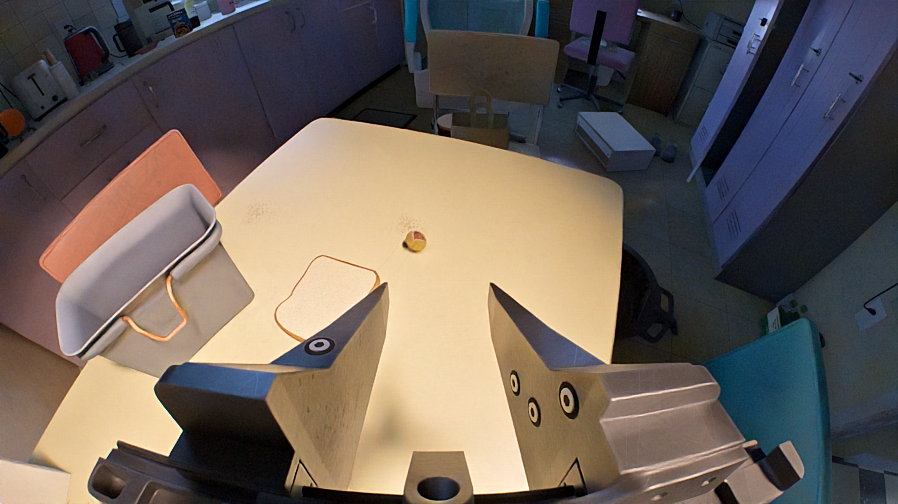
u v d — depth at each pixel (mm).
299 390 57
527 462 85
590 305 365
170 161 555
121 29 787
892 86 375
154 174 526
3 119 462
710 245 1364
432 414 296
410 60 1261
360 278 376
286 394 53
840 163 616
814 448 179
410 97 2268
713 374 388
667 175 1706
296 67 1571
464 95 975
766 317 1042
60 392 624
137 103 871
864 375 566
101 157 810
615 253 412
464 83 944
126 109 838
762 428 254
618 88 2490
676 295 1202
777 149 882
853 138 542
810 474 169
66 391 661
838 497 591
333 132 610
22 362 541
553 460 68
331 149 570
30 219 608
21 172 542
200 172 634
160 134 1016
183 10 864
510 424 288
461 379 317
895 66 340
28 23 545
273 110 1553
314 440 63
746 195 1077
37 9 551
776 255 986
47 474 180
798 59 733
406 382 316
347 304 355
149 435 262
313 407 63
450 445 278
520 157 542
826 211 744
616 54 1757
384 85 2435
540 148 1828
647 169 1733
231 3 1081
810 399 211
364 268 385
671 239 1393
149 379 302
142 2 827
